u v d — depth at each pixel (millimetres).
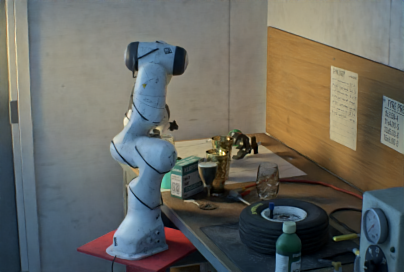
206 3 3815
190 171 3121
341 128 3310
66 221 3838
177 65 2958
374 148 3089
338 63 3290
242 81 3963
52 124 3712
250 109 4010
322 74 3422
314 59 3476
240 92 3973
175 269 3925
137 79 2906
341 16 3280
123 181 3802
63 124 3728
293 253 2294
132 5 3705
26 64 3597
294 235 2304
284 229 2299
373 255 2319
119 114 3803
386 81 2972
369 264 2289
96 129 3784
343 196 3141
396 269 2215
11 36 3549
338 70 3293
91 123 3770
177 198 3124
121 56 3743
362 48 3153
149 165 2876
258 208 2730
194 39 3837
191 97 3898
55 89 3679
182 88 3873
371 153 3112
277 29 3789
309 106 3556
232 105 3975
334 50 3310
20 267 3844
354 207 3027
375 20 3047
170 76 3149
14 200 3738
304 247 2591
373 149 3096
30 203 3747
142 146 2891
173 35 3800
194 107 3914
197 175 3159
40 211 3786
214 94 3932
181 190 3105
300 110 3640
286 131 3789
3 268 3794
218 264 2594
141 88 2885
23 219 3756
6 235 3763
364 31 3128
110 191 3875
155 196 2950
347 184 3273
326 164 3456
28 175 3714
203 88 3907
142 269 2841
